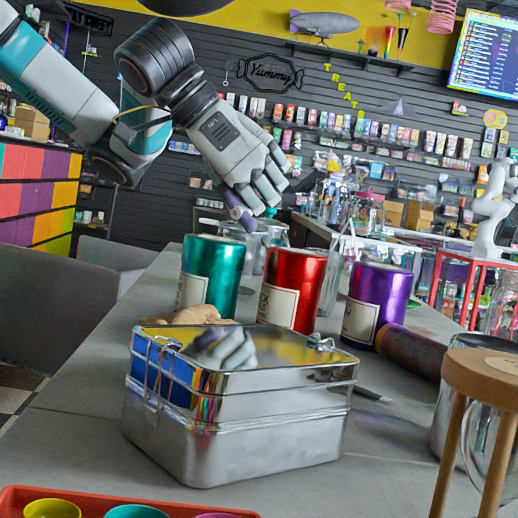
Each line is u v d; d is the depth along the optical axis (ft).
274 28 20.492
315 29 19.702
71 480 1.249
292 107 20.273
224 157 2.506
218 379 1.270
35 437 1.406
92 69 20.304
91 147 3.350
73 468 1.298
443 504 1.007
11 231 13.133
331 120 20.357
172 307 2.974
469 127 21.143
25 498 1.080
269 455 1.403
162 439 1.366
